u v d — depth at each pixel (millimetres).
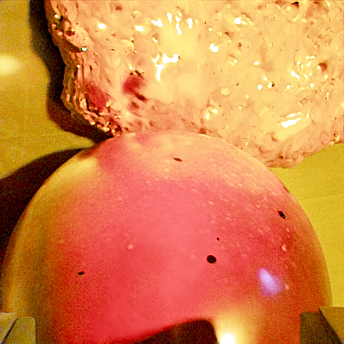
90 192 131
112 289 120
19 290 130
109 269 121
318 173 192
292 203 138
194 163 133
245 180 133
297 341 124
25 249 133
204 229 124
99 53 146
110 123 153
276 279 124
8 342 96
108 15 143
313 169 191
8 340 96
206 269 120
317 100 169
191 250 121
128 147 137
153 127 156
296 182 189
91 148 143
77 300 121
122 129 154
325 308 104
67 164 142
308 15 164
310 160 189
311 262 132
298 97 167
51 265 126
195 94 154
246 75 159
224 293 119
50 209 134
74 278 123
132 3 143
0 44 146
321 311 103
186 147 137
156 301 118
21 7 146
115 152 137
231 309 119
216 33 153
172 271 120
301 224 136
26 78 151
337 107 174
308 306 128
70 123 157
